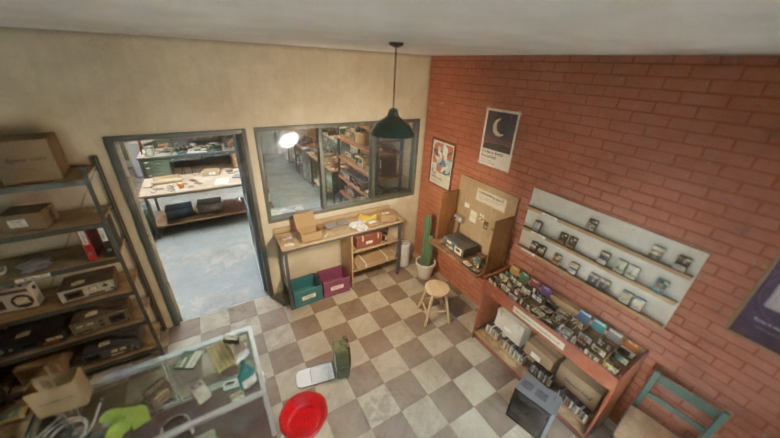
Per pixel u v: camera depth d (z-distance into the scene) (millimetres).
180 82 2562
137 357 3027
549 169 2697
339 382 2885
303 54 2963
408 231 4739
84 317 2659
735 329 1852
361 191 5163
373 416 2617
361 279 4290
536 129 2726
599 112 2266
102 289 2604
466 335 3462
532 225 2946
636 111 2073
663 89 1928
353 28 1321
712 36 1026
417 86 3770
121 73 2352
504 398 2810
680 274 1974
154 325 3225
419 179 4416
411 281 4297
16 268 2326
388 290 4104
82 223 2325
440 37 1529
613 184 2284
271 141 9713
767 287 1703
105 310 2743
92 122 2379
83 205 2557
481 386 2908
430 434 2506
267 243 3583
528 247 3036
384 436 2478
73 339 2603
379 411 2657
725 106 1711
